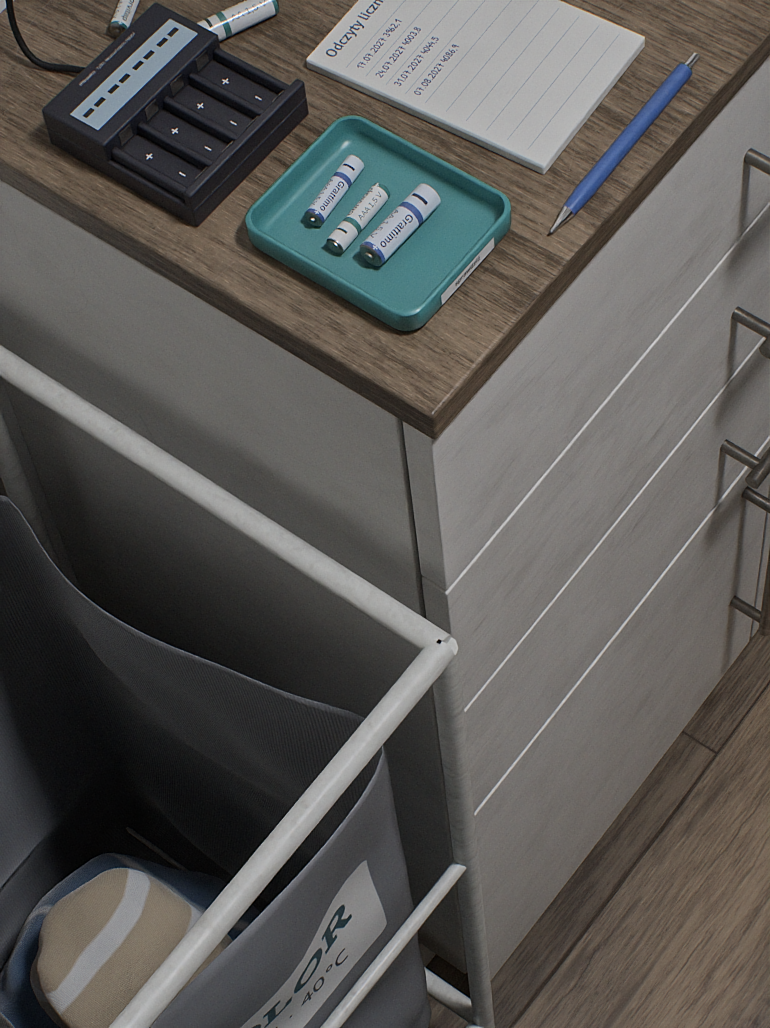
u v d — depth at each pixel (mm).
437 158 1144
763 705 1951
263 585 1418
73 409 1294
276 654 1501
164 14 1196
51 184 1179
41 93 1212
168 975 1123
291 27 1221
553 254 1131
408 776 1513
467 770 1331
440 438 1122
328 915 1377
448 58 1191
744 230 1343
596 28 1194
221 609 1506
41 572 1487
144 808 1830
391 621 1213
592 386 1264
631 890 1878
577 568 1412
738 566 1748
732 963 1840
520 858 1661
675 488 1499
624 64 1182
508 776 1524
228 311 1149
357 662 1412
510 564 1305
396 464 1156
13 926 1766
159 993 1119
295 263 1126
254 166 1170
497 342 1108
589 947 1857
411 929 1427
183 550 1467
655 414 1383
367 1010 1599
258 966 1286
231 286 1137
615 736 1704
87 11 1240
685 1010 1823
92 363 1325
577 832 1762
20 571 1488
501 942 1746
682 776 1925
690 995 1829
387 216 1147
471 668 1343
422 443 1122
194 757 1655
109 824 1822
